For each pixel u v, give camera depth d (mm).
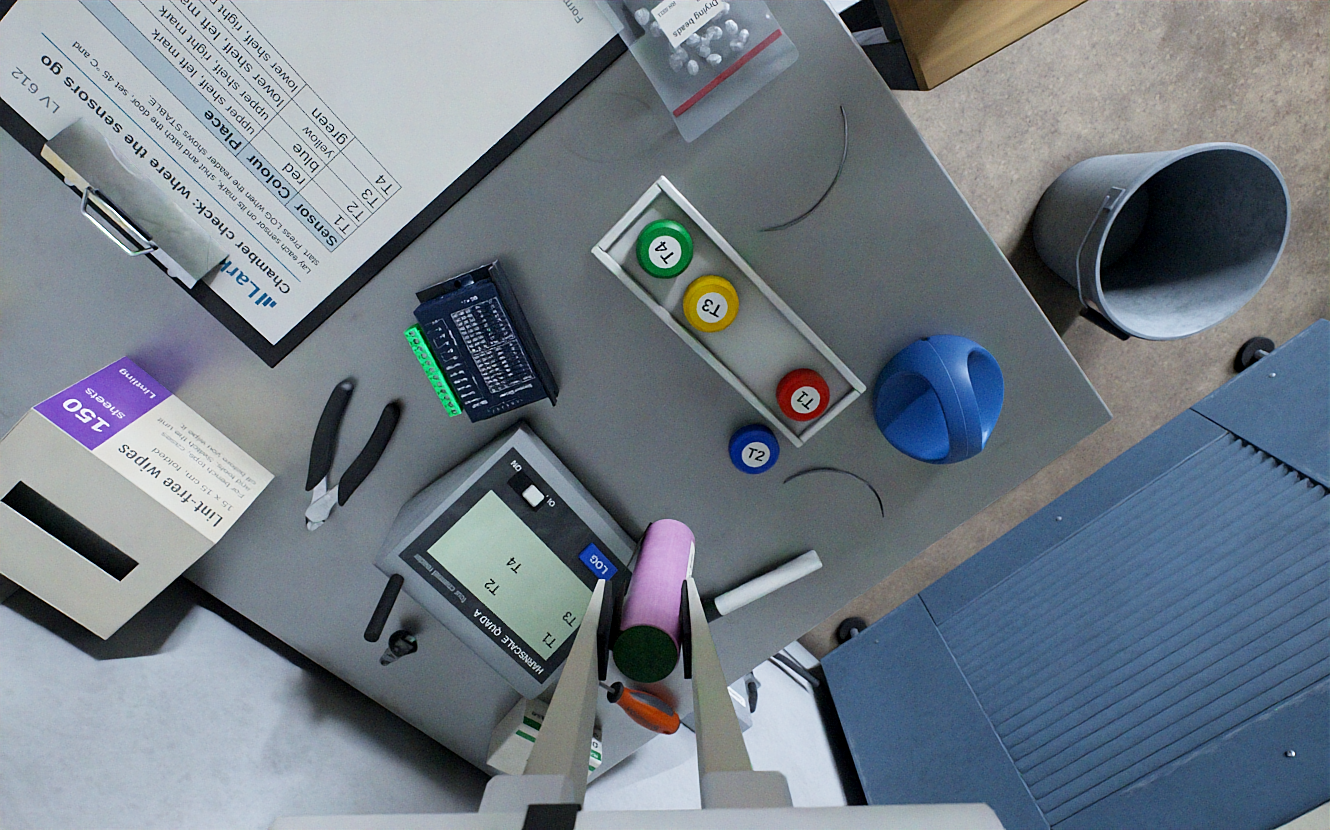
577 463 531
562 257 466
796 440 521
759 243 468
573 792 129
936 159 451
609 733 650
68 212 440
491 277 441
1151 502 1255
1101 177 1104
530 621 509
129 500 432
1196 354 1393
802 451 535
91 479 425
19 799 413
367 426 511
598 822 108
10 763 421
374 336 483
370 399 502
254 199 439
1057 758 1076
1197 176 1128
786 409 498
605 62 416
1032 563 1342
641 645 192
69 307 465
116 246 450
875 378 513
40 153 423
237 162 429
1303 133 1225
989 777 1124
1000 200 1250
